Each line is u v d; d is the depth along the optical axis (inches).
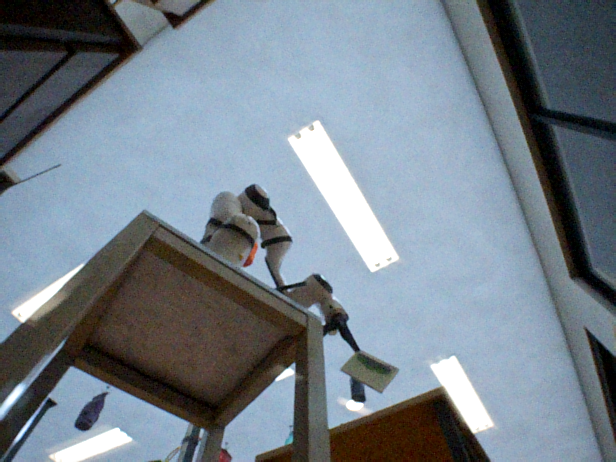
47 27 15.96
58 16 17.23
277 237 50.15
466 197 97.68
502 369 127.16
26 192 98.21
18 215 101.47
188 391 29.30
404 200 98.29
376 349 122.88
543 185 79.45
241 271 24.27
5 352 11.30
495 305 114.13
